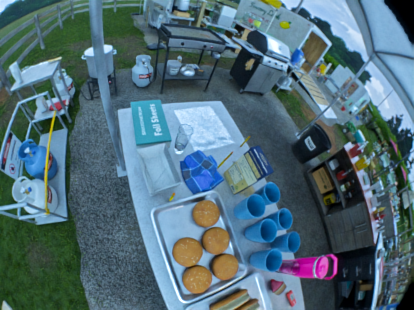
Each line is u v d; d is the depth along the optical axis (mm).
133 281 1044
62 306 736
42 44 2419
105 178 1422
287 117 2632
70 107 1740
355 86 6289
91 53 1331
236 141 747
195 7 4588
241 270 455
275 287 406
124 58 2507
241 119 2212
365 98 4808
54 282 838
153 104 674
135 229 1267
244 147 740
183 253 425
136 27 3660
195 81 2456
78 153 1476
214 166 613
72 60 2309
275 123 2401
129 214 1318
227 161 678
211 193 569
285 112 2707
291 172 1945
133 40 3032
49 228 1068
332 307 903
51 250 979
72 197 1262
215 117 796
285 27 3402
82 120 1676
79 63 2263
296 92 3569
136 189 545
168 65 1865
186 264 418
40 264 873
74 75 2074
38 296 689
